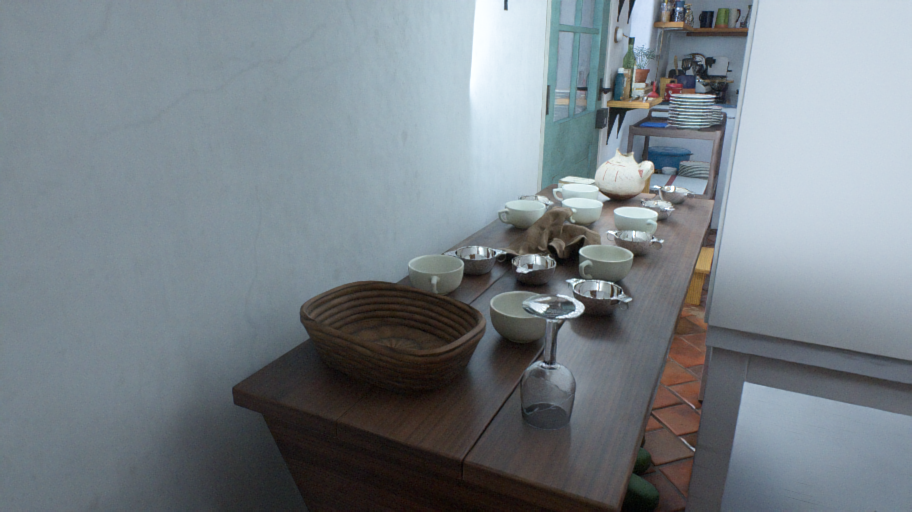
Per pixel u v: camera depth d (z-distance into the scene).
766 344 0.808
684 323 2.846
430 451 0.669
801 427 1.674
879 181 0.697
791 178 0.733
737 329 0.812
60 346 0.658
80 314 0.673
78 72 0.632
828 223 0.731
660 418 2.112
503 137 1.756
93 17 0.638
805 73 0.696
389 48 1.151
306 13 0.930
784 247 0.759
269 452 1.007
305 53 0.942
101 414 0.715
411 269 1.057
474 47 1.490
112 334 0.713
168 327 0.784
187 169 0.774
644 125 3.517
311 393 0.774
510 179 1.862
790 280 0.767
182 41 0.739
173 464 0.825
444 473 0.669
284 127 0.924
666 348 0.900
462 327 0.866
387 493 0.789
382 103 1.158
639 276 1.181
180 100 0.749
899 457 1.555
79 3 0.623
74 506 0.701
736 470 1.501
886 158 0.688
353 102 1.073
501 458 0.655
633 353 0.883
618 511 0.601
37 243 0.620
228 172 0.836
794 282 0.766
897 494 1.425
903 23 0.646
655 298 1.078
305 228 1.005
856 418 1.718
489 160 1.686
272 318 0.964
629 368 0.842
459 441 0.683
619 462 0.651
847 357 0.771
